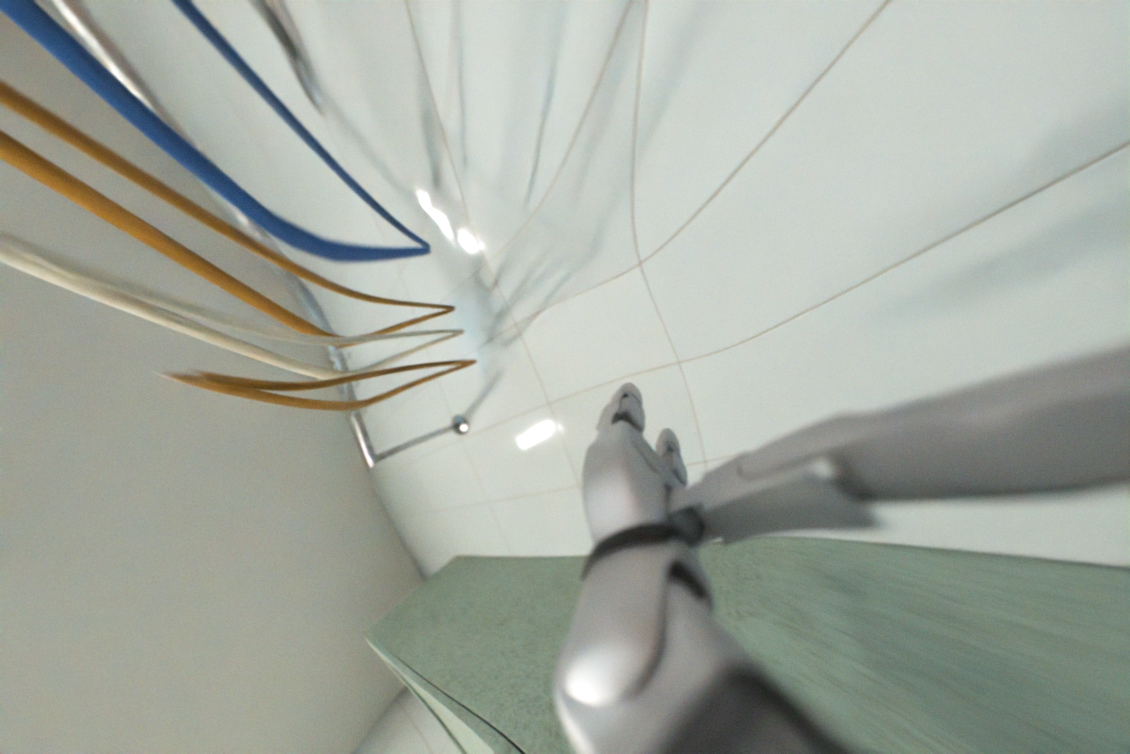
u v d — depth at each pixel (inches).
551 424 23.34
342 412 42.75
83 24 14.65
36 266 7.64
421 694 23.85
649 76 12.31
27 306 27.15
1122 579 12.32
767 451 2.73
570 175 14.13
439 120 17.18
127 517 26.14
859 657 10.18
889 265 11.06
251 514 29.93
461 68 15.84
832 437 2.35
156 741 26.70
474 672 16.25
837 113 10.84
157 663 26.38
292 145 25.10
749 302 12.27
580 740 2.01
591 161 13.57
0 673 24.16
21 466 25.06
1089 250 10.52
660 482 4.40
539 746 10.20
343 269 28.80
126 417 27.21
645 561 2.97
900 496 2.39
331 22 19.33
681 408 16.98
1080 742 9.19
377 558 45.04
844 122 10.82
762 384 13.17
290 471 33.82
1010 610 11.45
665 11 12.00
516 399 24.07
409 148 18.88
